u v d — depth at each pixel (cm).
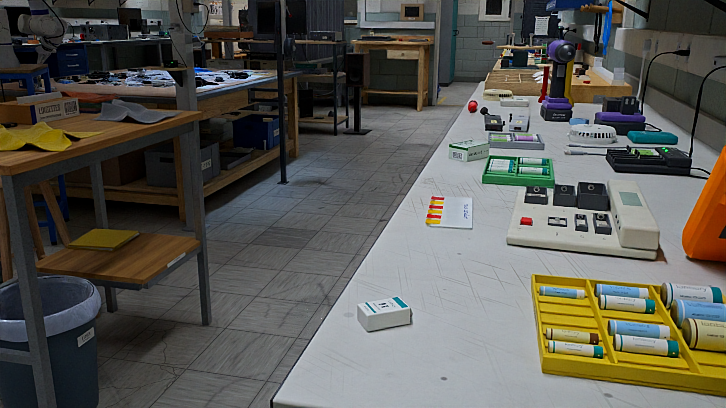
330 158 536.8
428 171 116.9
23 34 647.3
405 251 76.5
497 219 89.0
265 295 270.5
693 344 52.6
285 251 321.7
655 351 51.9
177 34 320.4
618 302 59.8
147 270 206.0
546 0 735.3
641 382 48.8
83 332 180.3
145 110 208.9
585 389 48.3
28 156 149.1
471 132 157.6
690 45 150.4
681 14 183.9
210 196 419.7
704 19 160.6
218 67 653.7
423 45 790.8
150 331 239.2
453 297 63.9
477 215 90.8
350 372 50.3
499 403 46.4
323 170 494.1
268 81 454.6
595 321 57.7
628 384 49.1
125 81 416.9
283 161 448.6
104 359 219.7
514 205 91.4
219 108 395.4
